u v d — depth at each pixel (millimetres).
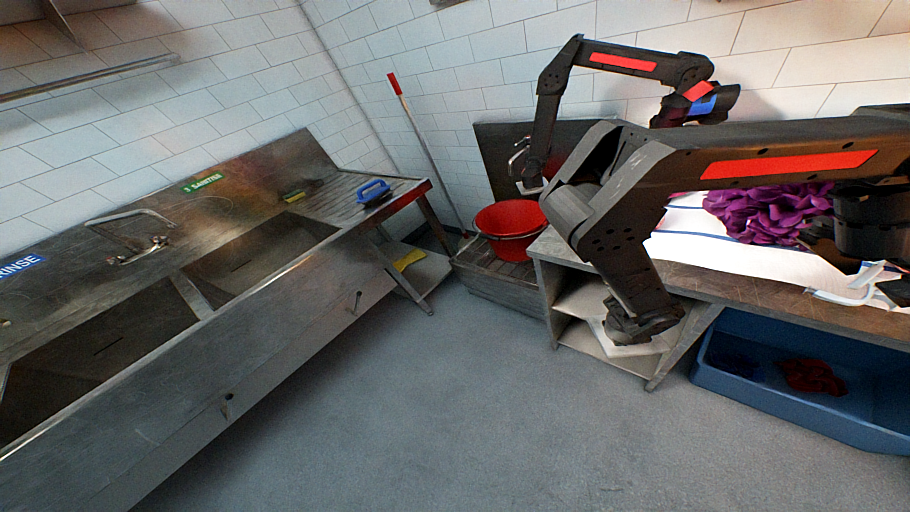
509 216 1382
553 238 735
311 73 1397
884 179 228
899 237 281
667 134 207
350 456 1213
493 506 980
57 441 682
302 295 1033
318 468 1208
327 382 1518
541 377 1267
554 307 1005
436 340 1550
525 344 1405
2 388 845
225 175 1282
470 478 1055
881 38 570
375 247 1204
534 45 906
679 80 580
